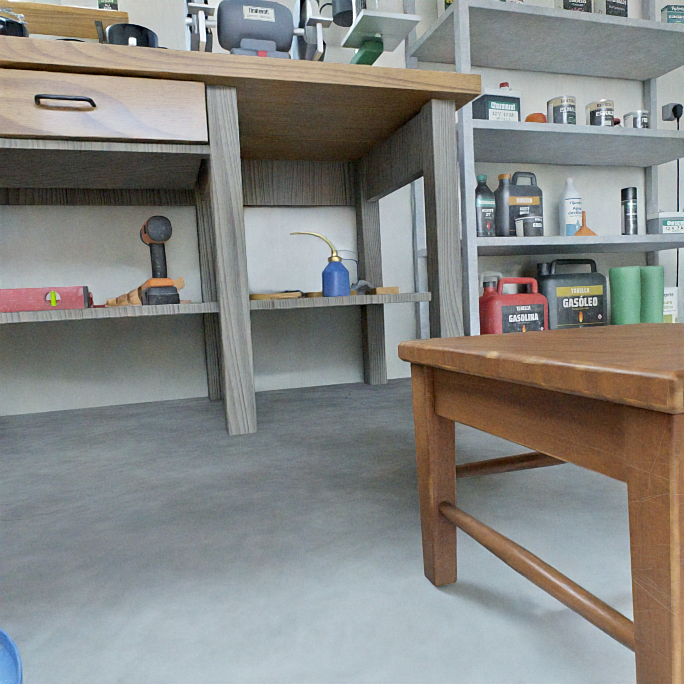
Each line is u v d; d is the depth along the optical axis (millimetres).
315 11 1382
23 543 763
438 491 579
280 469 1049
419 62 2191
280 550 698
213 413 1663
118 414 1730
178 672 471
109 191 1834
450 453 581
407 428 1334
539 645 482
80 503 915
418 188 2166
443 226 1494
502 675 447
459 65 1792
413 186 2170
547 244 1916
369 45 1648
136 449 1265
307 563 659
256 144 1795
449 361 493
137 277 1919
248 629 529
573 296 2157
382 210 2174
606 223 2492
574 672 446
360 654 483
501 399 453
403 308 2220
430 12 2195
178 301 1411
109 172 1521
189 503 888
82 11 1687
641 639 322
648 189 2521
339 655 483
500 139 1961
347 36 1623
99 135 1214
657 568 307
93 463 1163
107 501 918
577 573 603
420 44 2039
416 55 2123
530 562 437
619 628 351
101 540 759
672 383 278
